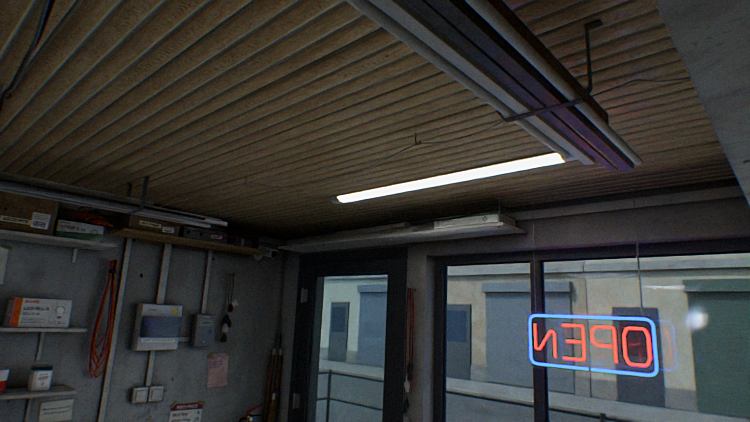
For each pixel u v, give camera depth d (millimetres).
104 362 2622
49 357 2436
